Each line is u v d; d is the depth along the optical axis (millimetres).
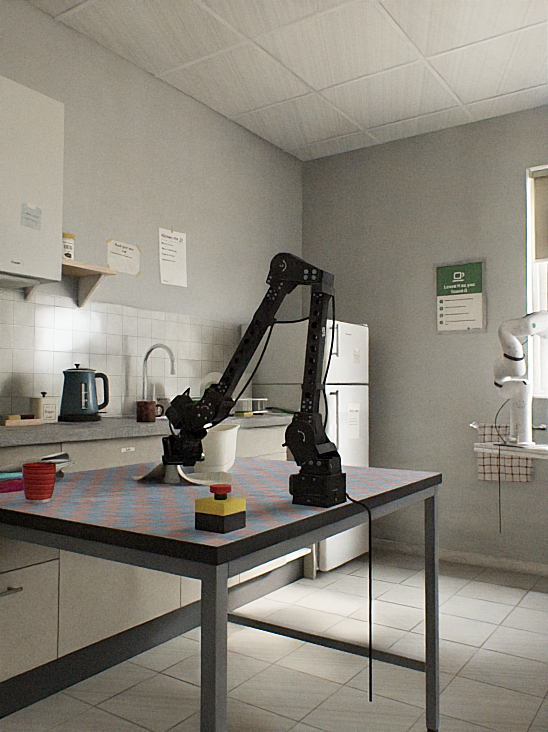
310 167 4551
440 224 3990
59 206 2439
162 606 2505
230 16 2804
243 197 3991
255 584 3134
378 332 4203
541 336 3126
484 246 3829
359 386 3877
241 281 3955
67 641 2130
